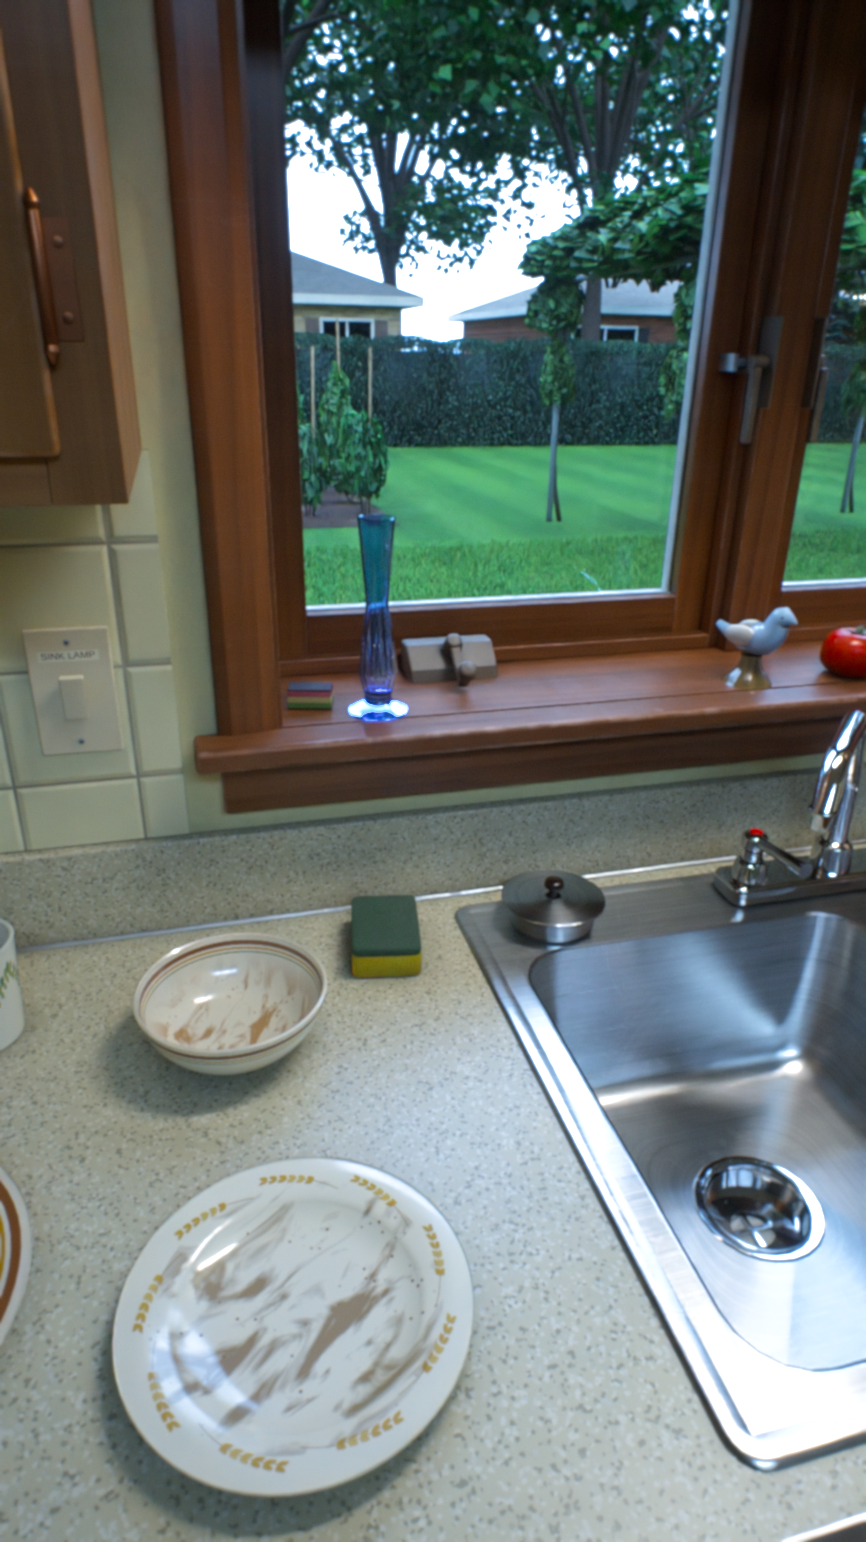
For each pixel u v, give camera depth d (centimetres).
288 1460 46.8
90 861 87.3
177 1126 69.3
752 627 99.8
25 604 77.9
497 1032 79.4
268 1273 57.6
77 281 44.2
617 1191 64.0
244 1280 57.2
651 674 105.0
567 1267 59.0
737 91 92.7
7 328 43.4
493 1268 58.9
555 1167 66.3
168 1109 70.8
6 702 80.7
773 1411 50.9
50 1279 57.7
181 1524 45.8
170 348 73.6
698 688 100.8
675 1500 47.1
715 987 97.1
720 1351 53.9
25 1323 55.1
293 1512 46.3
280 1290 56.6
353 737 86.6
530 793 99.2
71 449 47.1
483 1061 76.1
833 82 90.0
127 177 68.4
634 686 101.1
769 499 106.4
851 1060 97.0
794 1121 94.6
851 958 96.1
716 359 102.8
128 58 65.6
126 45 65.3
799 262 96.3
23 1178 64.7
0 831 85.2
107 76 65.8
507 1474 48.0
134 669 82.4
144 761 86.0
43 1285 57.4
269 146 84.2
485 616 108.1
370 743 86.6
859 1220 83.8
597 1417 50.7
